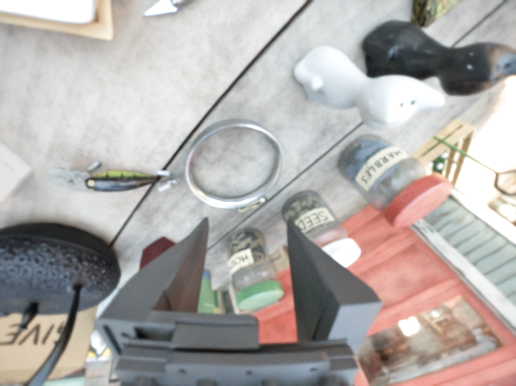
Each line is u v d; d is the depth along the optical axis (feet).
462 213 4.283
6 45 0.289
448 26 0.487
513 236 3.375
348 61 0.384
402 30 0.381
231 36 0.401
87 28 0.250
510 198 12.395
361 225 6.441
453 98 0.715
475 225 3.988
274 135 0.630
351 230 6.589
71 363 0.926
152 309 0.193
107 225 0.708
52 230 0.556
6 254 0.443
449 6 0.399
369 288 0.233
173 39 0.375
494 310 3.242
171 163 0.608
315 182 0.870
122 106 0.440
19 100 0.356
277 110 0.568
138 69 0.395
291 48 0.450
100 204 0.628
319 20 0.416
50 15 0.205
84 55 0.345
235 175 0.711
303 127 0.637
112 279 0.699
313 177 0.841
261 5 0.371
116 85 0.404
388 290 5.039
